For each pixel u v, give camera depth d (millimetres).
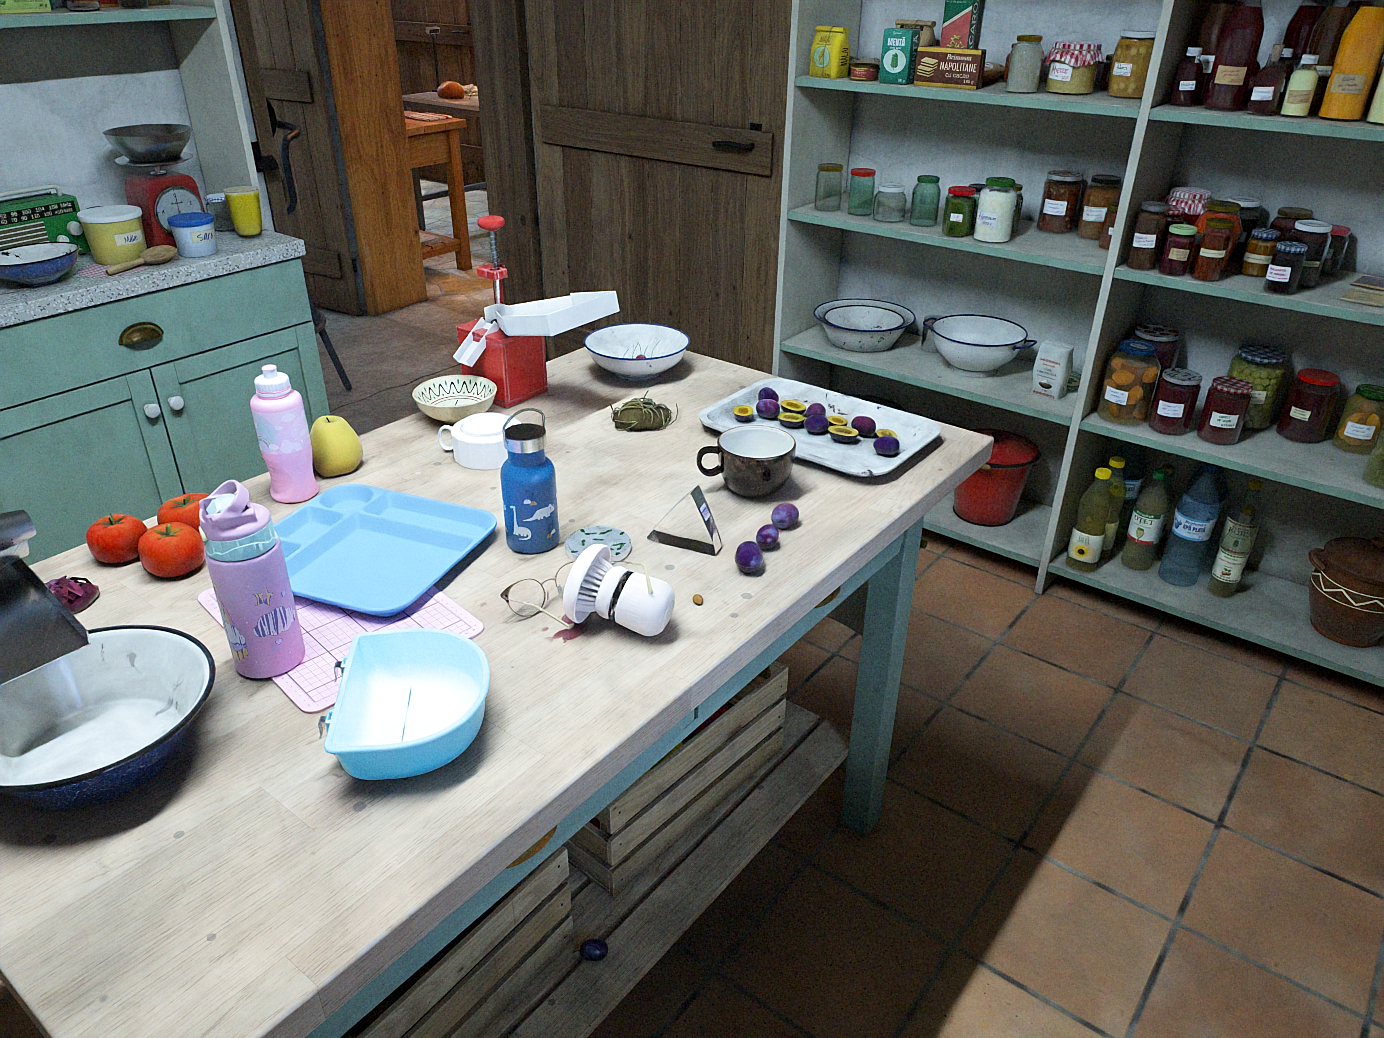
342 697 958
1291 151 2256
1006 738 2239
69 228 2343
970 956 1755
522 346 1676
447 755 940
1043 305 2746
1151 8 2315
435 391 1678
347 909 817
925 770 2151
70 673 1017
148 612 1177
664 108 3114
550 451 1556
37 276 2136
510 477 1243
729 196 3097
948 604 2693
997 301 2822
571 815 1101
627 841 1591
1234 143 2317
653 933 1561
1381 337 2288
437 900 837
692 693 1077
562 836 1108
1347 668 2310
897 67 2434
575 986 1481
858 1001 1679
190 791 930
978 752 2199
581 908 1600
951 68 2373
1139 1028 1640
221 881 841
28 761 958
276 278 2524
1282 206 2310
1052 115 2542
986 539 2793
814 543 1321
